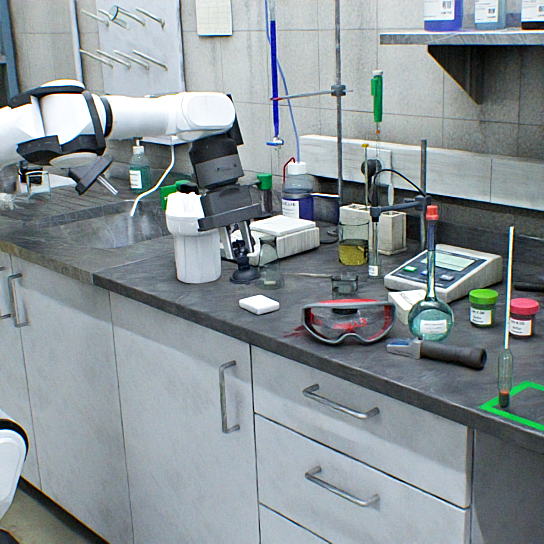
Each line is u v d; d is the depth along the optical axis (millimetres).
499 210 1959
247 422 1728
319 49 2255
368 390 1450
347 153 2194
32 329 2382
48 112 1411
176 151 2822
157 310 1883
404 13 2030
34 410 2497
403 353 1440
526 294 1714
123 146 3049
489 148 1942
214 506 1892
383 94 2131
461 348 1389
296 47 2314
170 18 2652
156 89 2789
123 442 2139
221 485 1852
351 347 1486
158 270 1974
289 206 2246
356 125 2219
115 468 2201
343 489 1556
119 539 2277
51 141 1390
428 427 1367
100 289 2049
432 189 2020
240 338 1615
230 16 2472
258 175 2365
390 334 1537
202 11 2557
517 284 1733
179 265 1878
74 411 2303
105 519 2312
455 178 1965
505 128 1900
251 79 2475
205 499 1913
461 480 1341
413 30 2022
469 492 1351
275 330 1579
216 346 1748
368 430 1472
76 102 1403
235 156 1563
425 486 1402
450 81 1978
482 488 1372
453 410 1268
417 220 2116
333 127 2281
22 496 2775
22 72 3474
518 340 1487
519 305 1481
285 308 1692
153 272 1961
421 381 1342
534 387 1305
